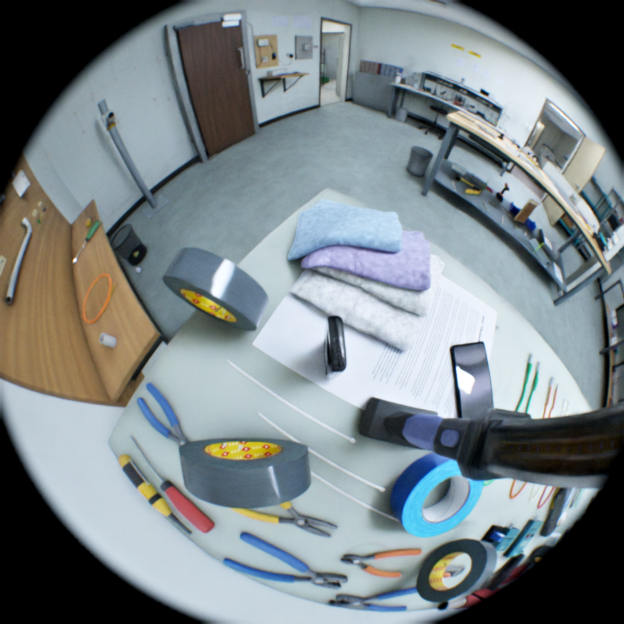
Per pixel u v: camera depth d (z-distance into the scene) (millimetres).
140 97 755
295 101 2382
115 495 114
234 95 1513
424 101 2401
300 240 333
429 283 257
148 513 138
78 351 273
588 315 1249
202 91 1184
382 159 1942
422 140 2357
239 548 151
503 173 2157
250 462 134
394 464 220
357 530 177
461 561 106
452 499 171
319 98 2643
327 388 263
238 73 1266
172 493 168
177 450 215
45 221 270
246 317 211
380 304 293
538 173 769
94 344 331
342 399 258
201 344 281
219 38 655
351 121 2487
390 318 281
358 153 1973
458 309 310
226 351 279
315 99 2613
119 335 347
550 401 230
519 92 891
